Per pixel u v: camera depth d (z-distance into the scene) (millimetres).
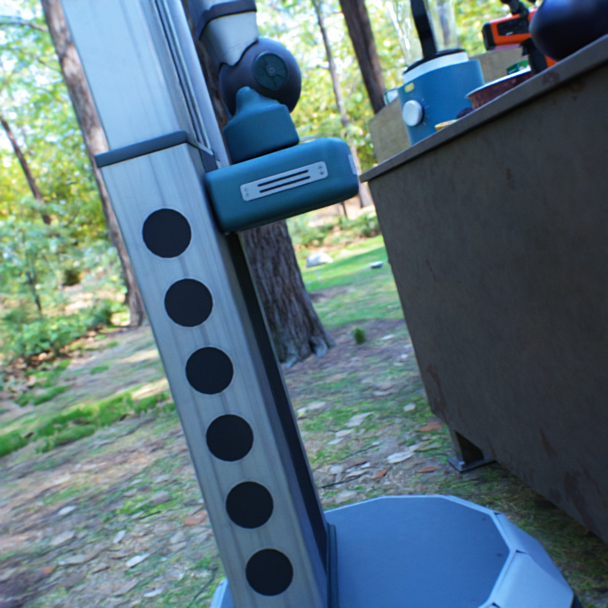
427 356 1829
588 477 1105
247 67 906
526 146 973
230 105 945
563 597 931
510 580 904
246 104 907
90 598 1809
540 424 1223
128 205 855
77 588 1895
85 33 849
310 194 870
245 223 885
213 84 4100
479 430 1580
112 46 849
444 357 1675
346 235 16789
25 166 38244
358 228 18505
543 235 999
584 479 1121
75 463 3259
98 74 853
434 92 1625
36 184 38586
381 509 1195
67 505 2655
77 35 849
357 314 5323
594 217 861
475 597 882
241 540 897
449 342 1597
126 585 1812
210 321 867
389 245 1872
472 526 1054
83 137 10700
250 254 4210
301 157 865
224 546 899
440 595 905
